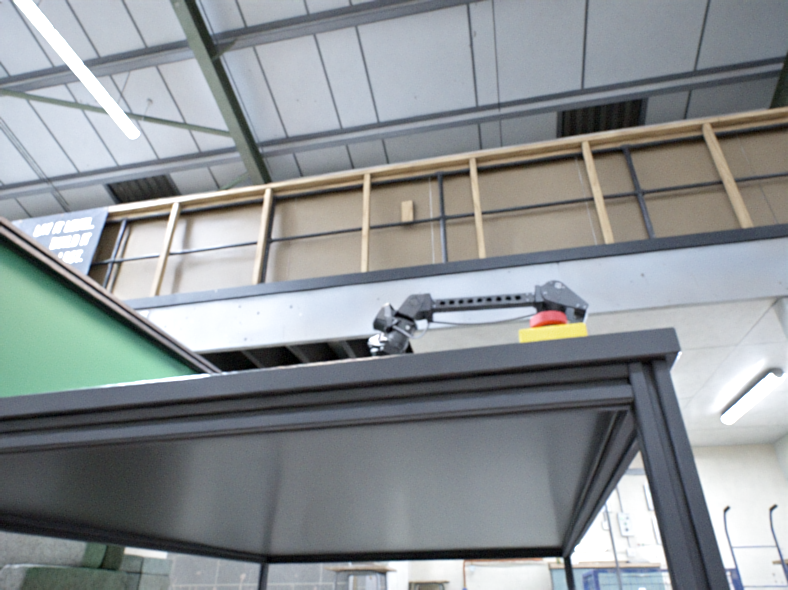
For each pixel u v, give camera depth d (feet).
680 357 13.815
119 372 5.242
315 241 14.630
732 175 12.979
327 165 22.639
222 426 1.643
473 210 14.052
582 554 20.907
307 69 19.699
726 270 11.311
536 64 19.186
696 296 11.157
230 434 1.695
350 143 21.201
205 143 22.134
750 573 19.539
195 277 14.876
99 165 23.152
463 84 19.844
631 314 11.716
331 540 5.569
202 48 17.919
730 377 15.076
